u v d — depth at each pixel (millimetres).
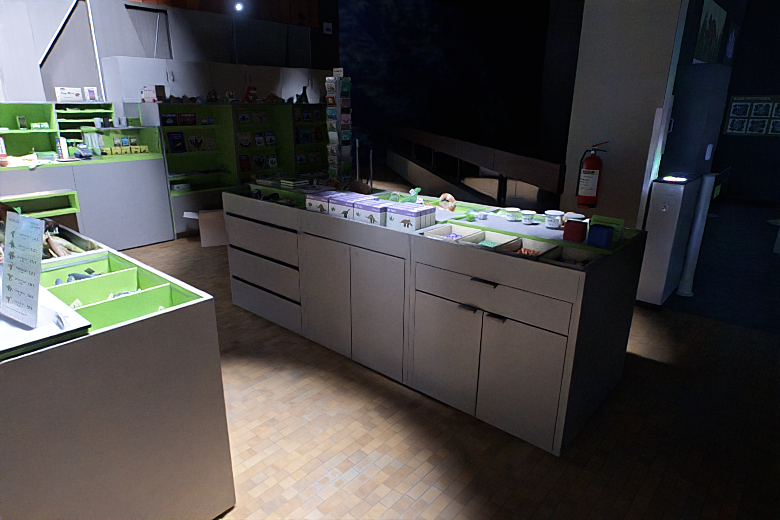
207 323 1663
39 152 6186
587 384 2299
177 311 1570
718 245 5587
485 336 2313
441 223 2661
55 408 1357
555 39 9547
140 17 7218
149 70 6795
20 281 1381
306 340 3300
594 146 3734
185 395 1658
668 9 3316
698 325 3567
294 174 6728
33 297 1348
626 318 2613
